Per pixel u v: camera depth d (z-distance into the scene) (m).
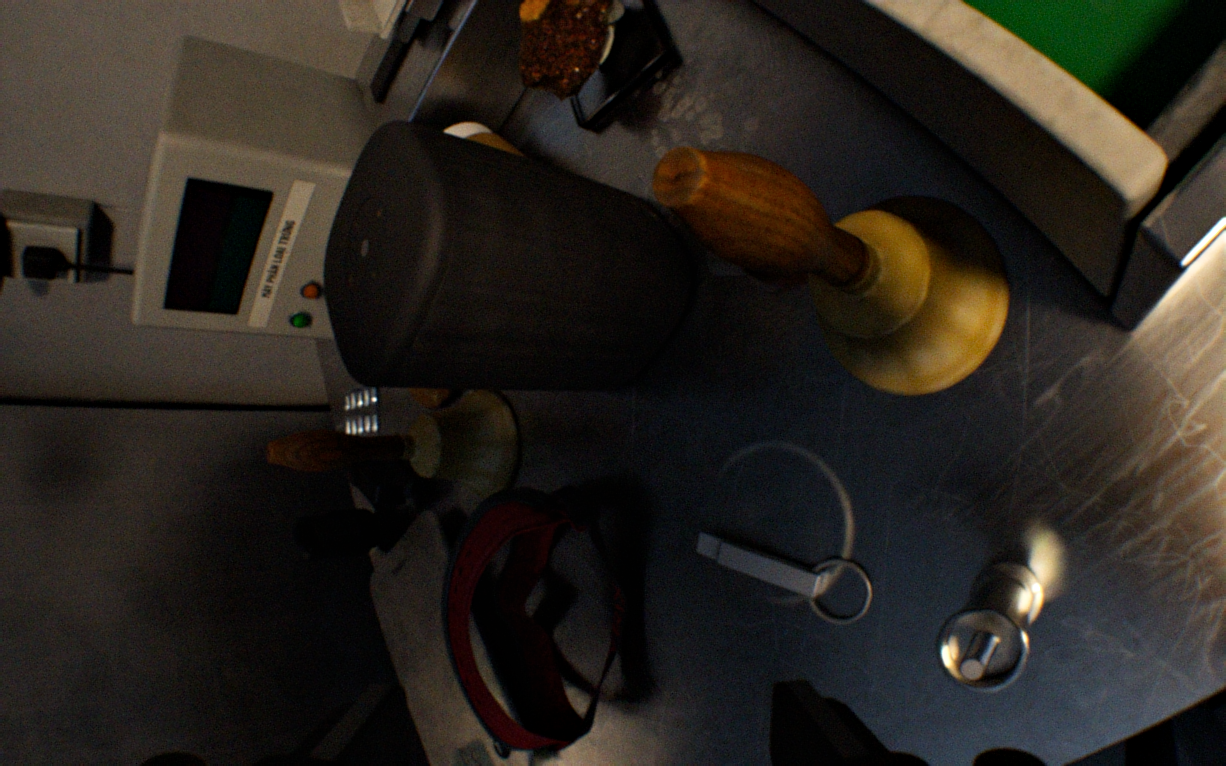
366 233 0.240
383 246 0.226
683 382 0.301
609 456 0.336
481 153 0.243
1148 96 0.105
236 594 0.660
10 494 0.545
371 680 0.686
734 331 0.280
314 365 0.951
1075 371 0.168
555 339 0.261
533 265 0.229
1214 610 0.121
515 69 0.399
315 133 0.395
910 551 0.209
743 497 0.270
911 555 0.208
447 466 0.383
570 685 0.348
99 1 0.403
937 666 0.193
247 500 0.758
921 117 0.186
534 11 0.309
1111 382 0.158
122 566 0.590
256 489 0.778
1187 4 0.093
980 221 0.195
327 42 0.556
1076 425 0.166
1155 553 0.140
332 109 0.433
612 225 0.266
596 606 0.336
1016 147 0.106
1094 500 0.159
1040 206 0.134
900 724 0.200
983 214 0.194
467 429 0.392
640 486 0.318
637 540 0.316
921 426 0.211
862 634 0.219
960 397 0.200
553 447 0.372
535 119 0.407
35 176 0.489
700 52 0.300
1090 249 0.118
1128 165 0.069
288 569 0.728
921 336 0.185
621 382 0.322
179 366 0.808
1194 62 0.095
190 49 0.377
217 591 0.647
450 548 0.435
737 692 0.260
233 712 0.559
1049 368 0.175
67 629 0.500
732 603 0.269
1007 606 0.143
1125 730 0.135
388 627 0.505
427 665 0.449
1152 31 0.101
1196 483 0.133
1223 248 0.128
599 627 0.333
